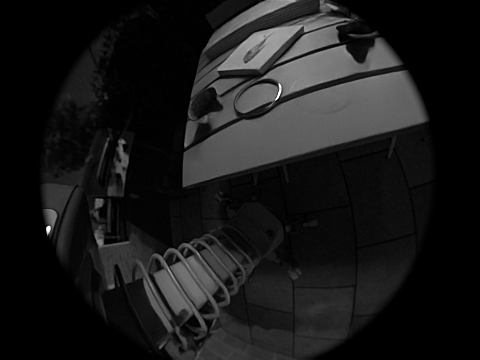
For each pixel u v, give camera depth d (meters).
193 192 1.234
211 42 0.202
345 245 0.449
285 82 0.103
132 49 0.678
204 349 0.427
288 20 0.116
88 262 0.051
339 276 0.411
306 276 0.519
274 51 0.105
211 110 0.165
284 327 0.447
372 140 0.059
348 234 0.456
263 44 0.120
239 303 0.693
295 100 0.094
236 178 0.956
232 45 0.188
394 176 0.344
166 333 0.087
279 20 0.119
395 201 0.323
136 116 1.891
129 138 0.696
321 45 0.080
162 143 2.068
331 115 0.074
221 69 0.162
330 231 0.521
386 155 0.378
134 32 0.517
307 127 0.085
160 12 0.448
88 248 0.065
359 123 0.060
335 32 0.067
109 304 0.051
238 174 0.122
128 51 0.675
